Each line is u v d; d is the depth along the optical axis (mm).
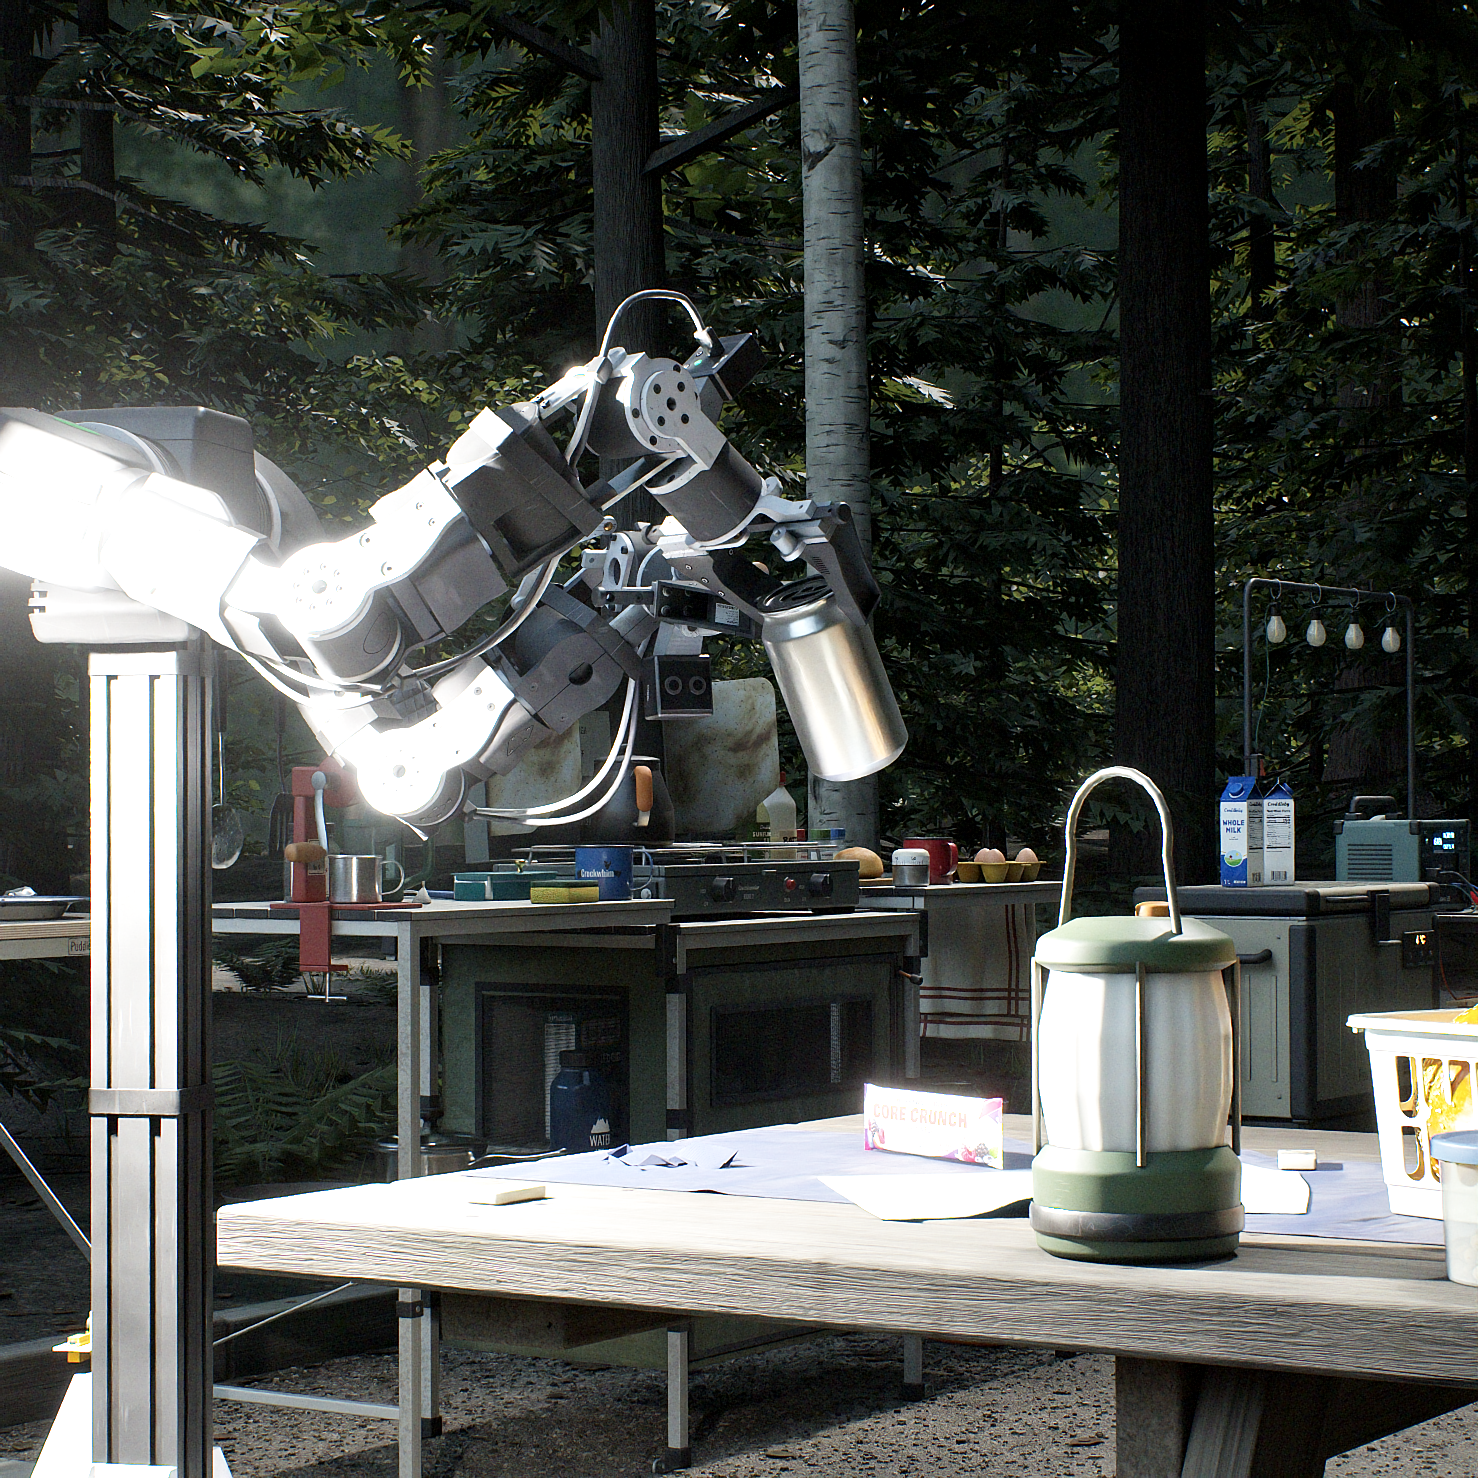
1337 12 12719
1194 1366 1754
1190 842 13288
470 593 2069
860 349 10830
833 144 10821
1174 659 13311
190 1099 2272
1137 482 13390
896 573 12651
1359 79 15313
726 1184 2108
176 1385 2251
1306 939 7146
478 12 13761
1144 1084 1738
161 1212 2256
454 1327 1997
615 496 2083
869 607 2157
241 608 2046
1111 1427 5449
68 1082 7906
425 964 5395
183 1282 2263
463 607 2073
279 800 5042
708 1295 1821
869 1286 1767
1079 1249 1749
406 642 2093
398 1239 1938
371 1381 5915
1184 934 1752
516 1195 2023
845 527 2100
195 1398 2280
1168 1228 1735
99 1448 2264
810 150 10849
